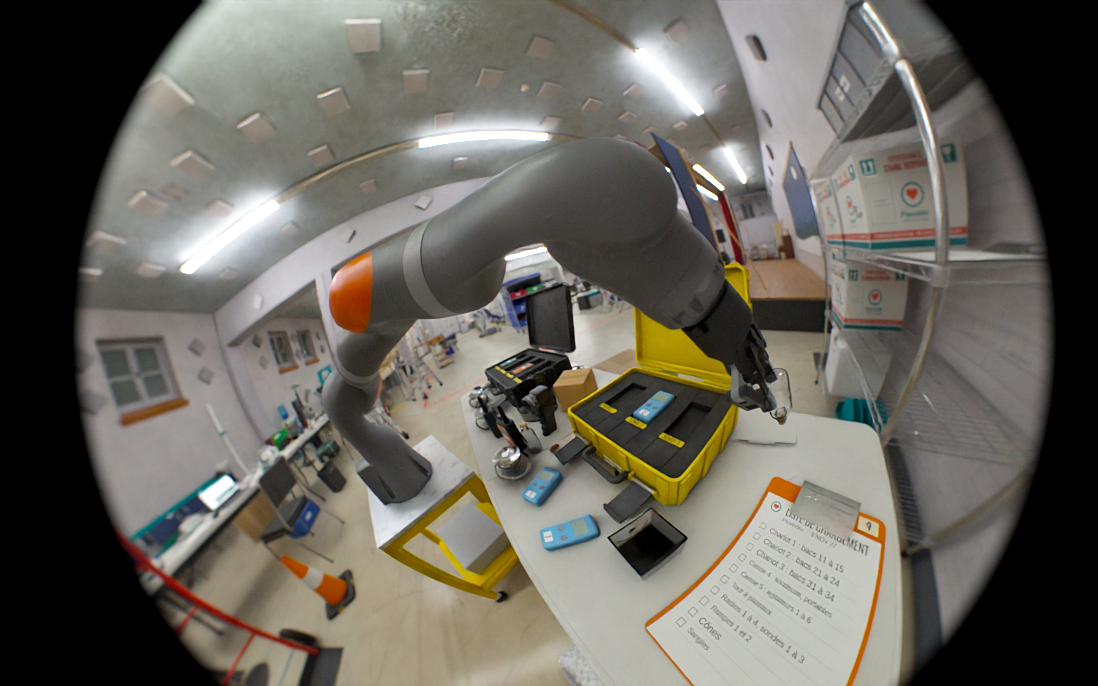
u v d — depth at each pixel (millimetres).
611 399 512
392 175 1886
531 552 214
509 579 458
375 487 317
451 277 166
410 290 180
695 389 404
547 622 235
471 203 127
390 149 1285
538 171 103
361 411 357
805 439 167
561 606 106
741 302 143
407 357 7155
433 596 276
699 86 1094
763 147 2049
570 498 330
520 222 117
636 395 506
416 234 167
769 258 4164
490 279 190
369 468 329
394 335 319
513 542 239
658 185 98
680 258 134
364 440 330
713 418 300
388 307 189
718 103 1353
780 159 1358
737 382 145
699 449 255
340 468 1271
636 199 99
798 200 1377
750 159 3198
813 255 1475
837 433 112
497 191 114
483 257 142
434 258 160
